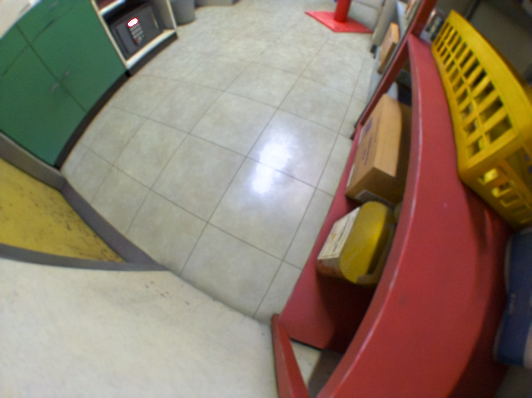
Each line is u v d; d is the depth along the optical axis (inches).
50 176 26.35
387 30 32.24
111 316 8.37
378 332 5.23
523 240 4.40
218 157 31.73
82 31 18.60
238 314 23.33
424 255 5.98
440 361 4.47
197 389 6.65
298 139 32.76
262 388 8.97
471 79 5.89
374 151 18.22
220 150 32.12
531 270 3.21
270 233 28.17
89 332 5.80
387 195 20.06
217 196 29.77
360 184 20.90
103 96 35.47
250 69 38.61
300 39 43.50
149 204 29.38
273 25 46.42
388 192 19.46
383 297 5.79
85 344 4.90
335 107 35.23
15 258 4.64
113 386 3.89
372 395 4.37
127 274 15.73
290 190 30.06
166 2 31.54
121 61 33.31
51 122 23.97
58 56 17.31
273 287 25.95
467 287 5.42
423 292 5.56
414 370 4.53
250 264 26.89
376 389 4.45
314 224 28.54
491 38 9.95
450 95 8.28
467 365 4.03
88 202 29.46
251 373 10.46
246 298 25.48
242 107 34.94
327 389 5.02
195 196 29.77
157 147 32.55
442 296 5.43
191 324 14.08
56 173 27.78
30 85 14.71
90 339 5.43
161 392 5.22
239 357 12.22
